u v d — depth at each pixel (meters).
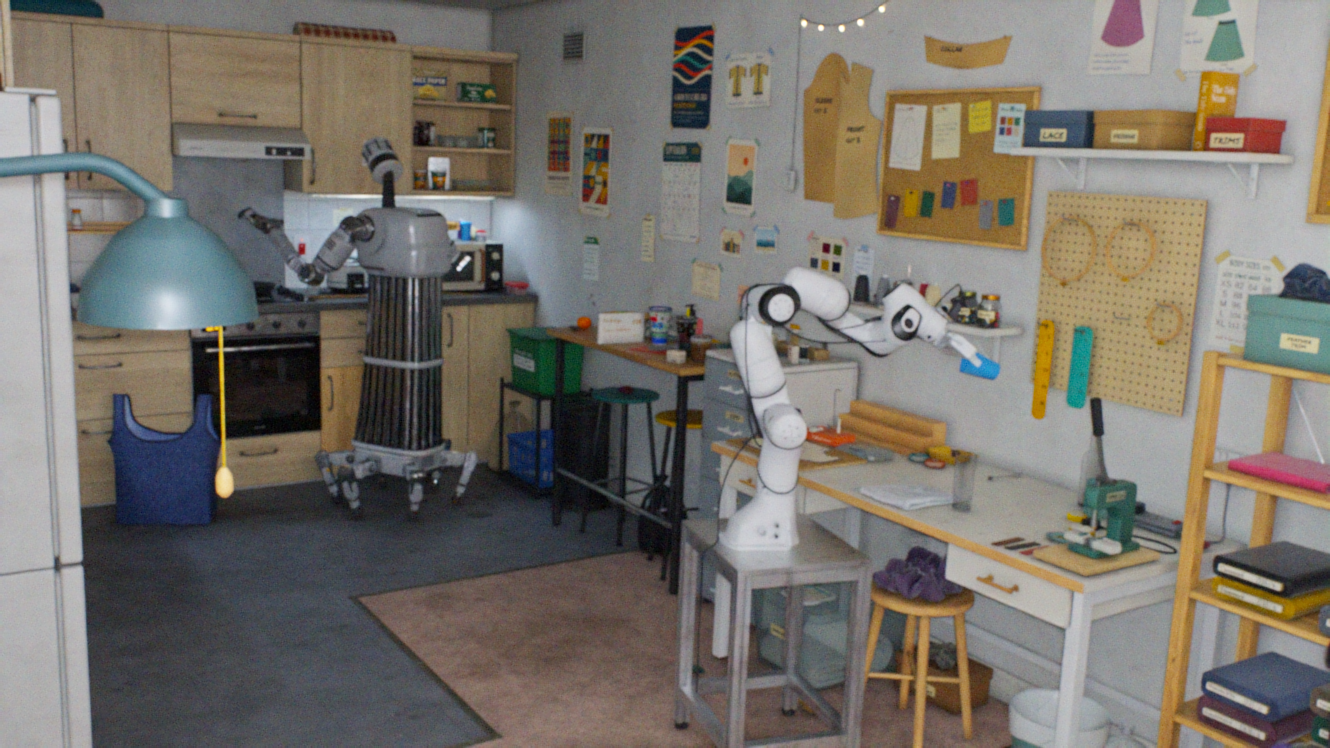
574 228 6.109
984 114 3.811
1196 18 3.202
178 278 1.197
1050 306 3.635
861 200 4.323
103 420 5.452
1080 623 2.860
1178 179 3.279
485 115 6.791
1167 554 3.044
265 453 5.830
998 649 3.926
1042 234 3.672
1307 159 2.983
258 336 5.748
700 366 4.588
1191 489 2.910
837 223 4.446
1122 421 3.478
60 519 2.860
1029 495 3.539
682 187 5.274
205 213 6.082
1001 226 3.785
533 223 6.483
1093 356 3.517
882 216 4.227
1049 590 2.901
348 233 5.321
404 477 5.540
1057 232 3.596
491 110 6.778
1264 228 3.086
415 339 5.448
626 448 5.525
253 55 5.772
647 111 5.472
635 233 5.625
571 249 6.149
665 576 4.887
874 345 3.433
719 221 5.062
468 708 3.704
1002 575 3.021
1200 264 3.241
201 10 5.921
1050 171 3.632
